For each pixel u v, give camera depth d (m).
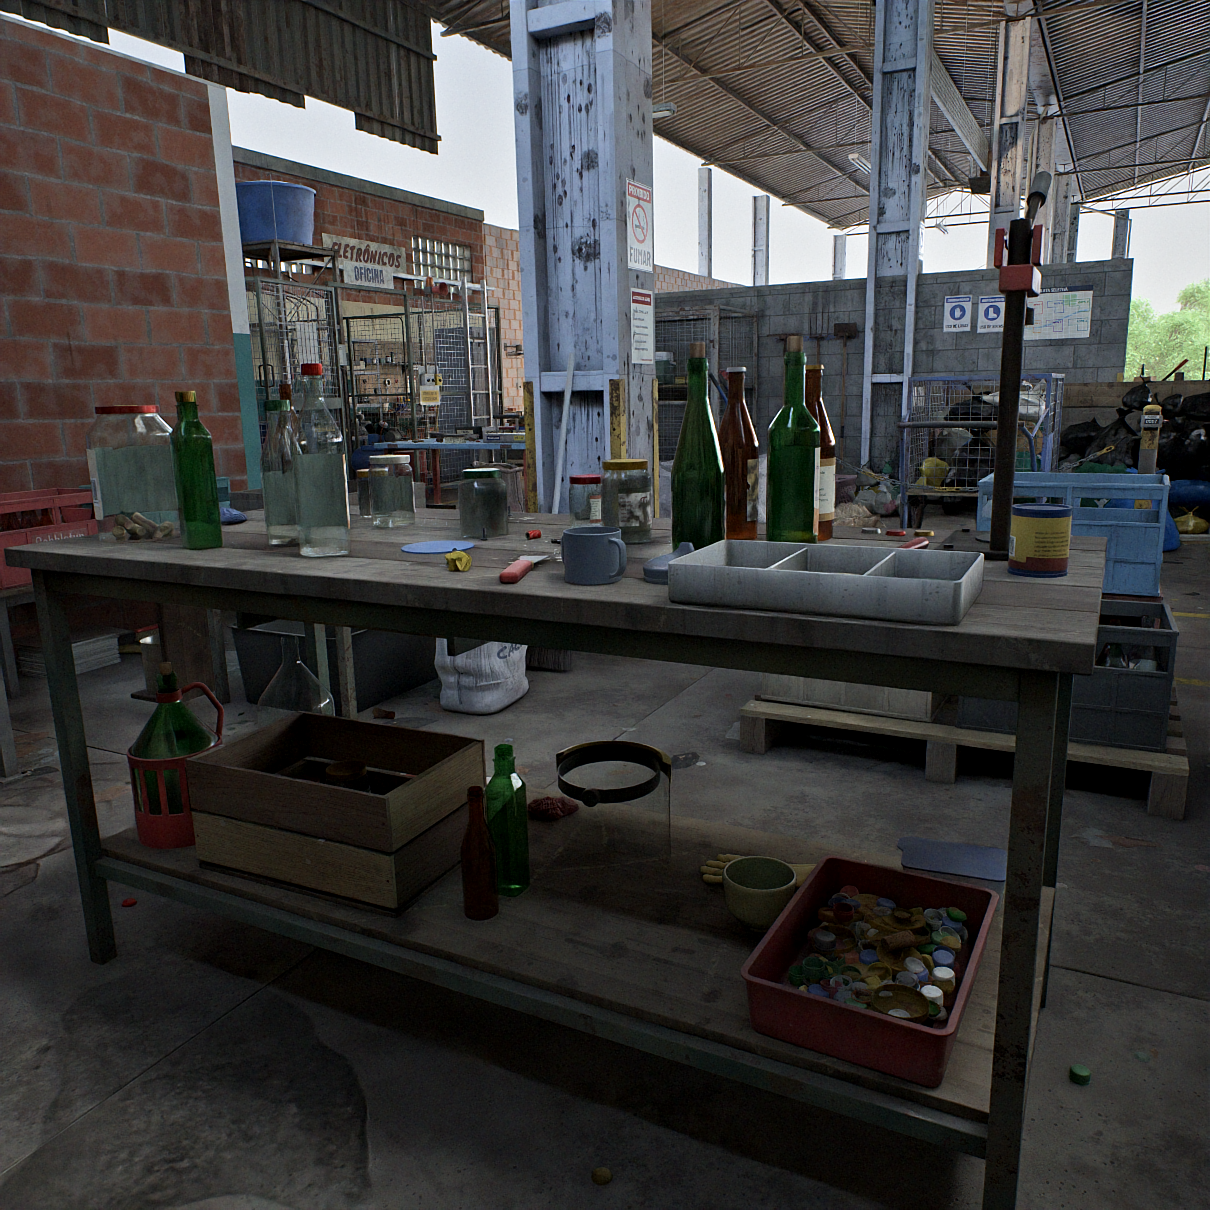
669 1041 1.352
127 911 2.160
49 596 1.794
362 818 1.627
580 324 4.040
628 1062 1.636
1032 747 1.031
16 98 4.086
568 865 1.817
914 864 1.654
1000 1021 1.108
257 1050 1.689
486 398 11.190
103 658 4.174
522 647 3.584
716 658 1.188
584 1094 1.564
